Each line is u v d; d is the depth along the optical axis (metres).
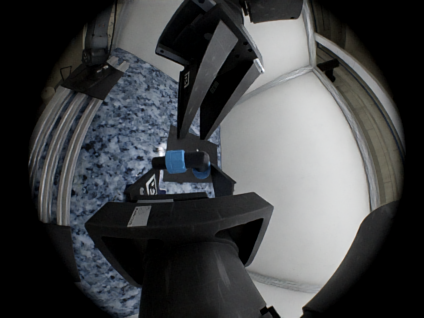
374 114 0.345
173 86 0.517
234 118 0.751
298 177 0.393
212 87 0.097
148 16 0.162
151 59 0.374
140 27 0.197
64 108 0.117
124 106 0.299
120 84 0.281
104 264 0.132
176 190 0.425
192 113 0.077
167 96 0.475
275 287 0.261
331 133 0.311
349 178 0.235
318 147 0.351
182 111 0.087
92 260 0.110
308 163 0.374
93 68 0.131
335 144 0.296
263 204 0.050
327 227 0.251
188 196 0.061
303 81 0.418
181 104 0.085
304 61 0.351
